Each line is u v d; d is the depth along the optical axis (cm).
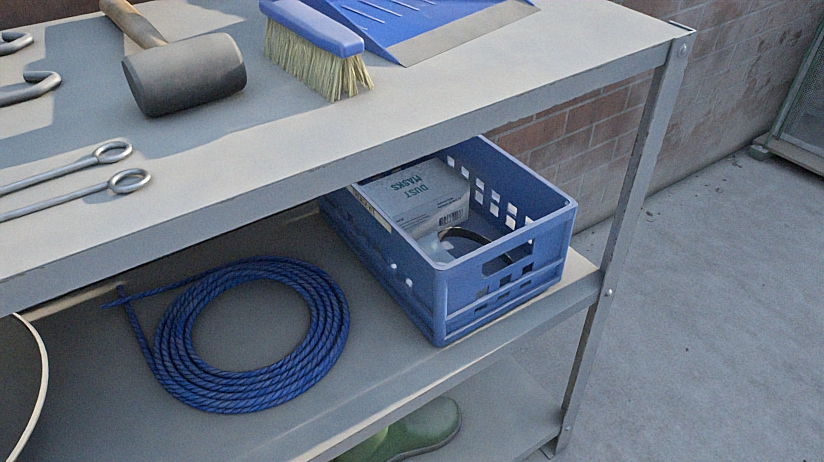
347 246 105.3
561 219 85.9
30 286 41.0
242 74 56.5
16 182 46.6
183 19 74.7
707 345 155.4
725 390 144.9
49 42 69.5
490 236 106.0
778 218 194.8
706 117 195.7
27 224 43.8
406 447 117.5
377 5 76.8
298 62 64.6
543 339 157.5
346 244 105.7
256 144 52.0
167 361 84.1
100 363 86.4
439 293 79.0
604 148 170.5
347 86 58.8
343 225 104.3
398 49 65.7
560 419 126.0
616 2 137.9
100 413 80.0
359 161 51.7
